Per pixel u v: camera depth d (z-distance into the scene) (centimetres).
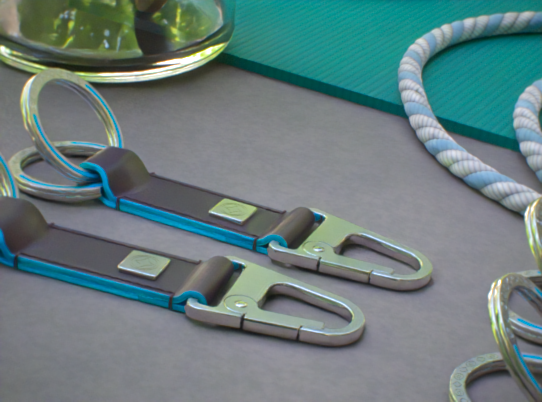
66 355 29.8
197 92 44.8
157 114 42.7
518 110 43.4
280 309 32.6
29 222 33.6
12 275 32.6
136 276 32.5
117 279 32.3
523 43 52.1
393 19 53.0
